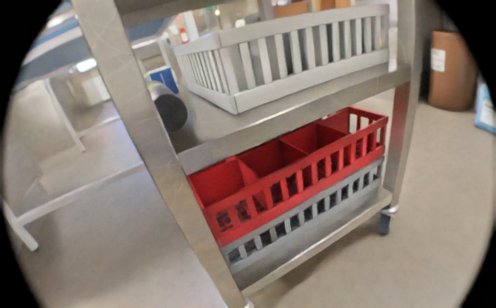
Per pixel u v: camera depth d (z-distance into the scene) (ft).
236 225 1.400
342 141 1.539
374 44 1.380
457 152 3.173
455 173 2.822
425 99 5.063
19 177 4.081
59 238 3.557
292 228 1.803
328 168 1.593
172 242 2.979
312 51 1.184
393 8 4.058
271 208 1.487
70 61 5.682
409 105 1.462
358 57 1.341
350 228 1.800
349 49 1.288
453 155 3.141
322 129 1.871
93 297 2.430
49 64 4.390
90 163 6.357
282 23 1.042
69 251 3.219
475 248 1.874
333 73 1.306
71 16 13.148
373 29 1.459
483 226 2.027
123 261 2.852
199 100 1.607
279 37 1.070
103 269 2.790
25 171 4.394
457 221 2.215
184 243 2.920
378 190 1.980
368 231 2.452
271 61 1.199
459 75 3.811
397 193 1.934
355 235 2.452
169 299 2.272
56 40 2.401
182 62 1.818
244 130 0.977
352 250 2.306
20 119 7.134
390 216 2.153
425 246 2.105
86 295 2.466
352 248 2.326
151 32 6.033
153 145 0.820
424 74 4.782
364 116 1.893
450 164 2.997
